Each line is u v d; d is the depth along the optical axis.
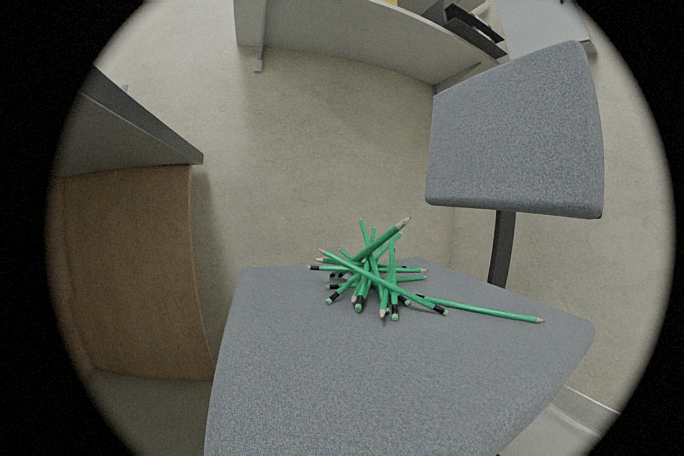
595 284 0.405
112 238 0.422
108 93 0.115
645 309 0.248
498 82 0.327
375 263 0.320
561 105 0.222
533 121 0.272
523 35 0.439
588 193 0.200
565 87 0.209
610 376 0.297
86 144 0.179
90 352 0.374
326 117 0.692
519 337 0.195
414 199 0.862
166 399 0.439
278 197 0.675
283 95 0.627
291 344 0.194
